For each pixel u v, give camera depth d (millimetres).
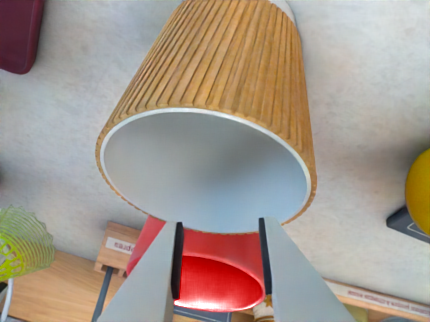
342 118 357
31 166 475
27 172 485
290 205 260
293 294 141
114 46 336
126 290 147
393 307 569
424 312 578
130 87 235
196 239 351
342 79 328
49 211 542
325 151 389
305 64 323
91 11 315
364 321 585
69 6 314
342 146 381
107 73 358
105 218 533
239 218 282
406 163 385
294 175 264
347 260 524
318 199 442
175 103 204
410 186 343
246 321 647
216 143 309
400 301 576
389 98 334
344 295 558
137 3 305
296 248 161
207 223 284
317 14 291
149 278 152
